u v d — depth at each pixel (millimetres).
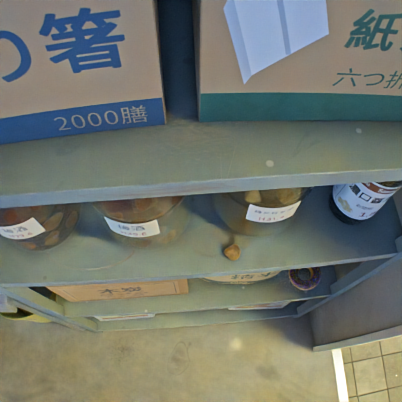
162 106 375
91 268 715
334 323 1310
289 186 400
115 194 383
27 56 287
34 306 919
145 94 355
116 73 324
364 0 262
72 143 392
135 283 947
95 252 730
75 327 1438
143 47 301
